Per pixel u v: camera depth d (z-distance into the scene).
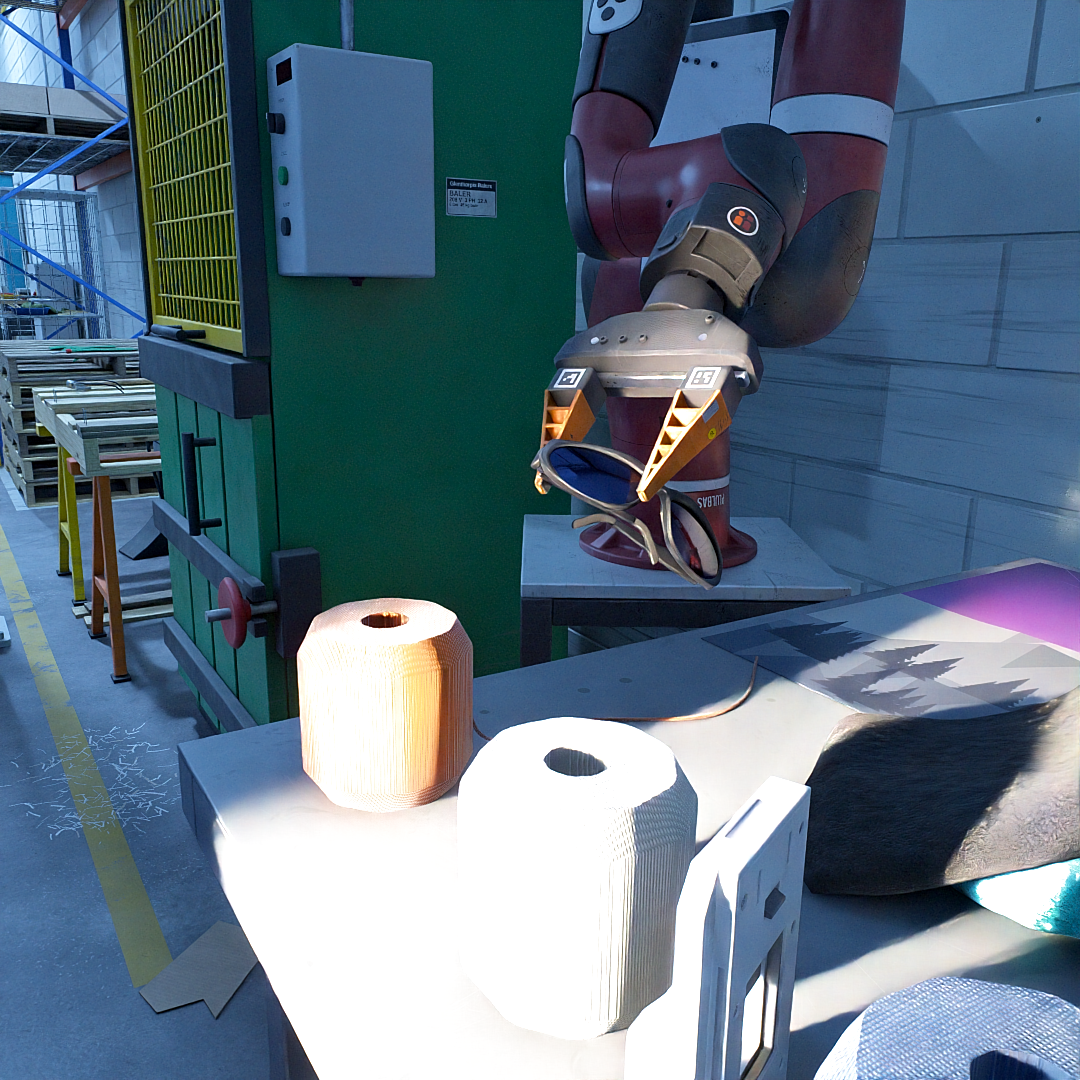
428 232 1.733
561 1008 0.386
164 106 2.330
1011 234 1.553
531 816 0.376
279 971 0.478
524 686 0.738
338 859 0.517
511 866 0.377
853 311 1.822
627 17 0.837
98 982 1.678
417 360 1.937
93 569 3.124
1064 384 1.507
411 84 1.660
